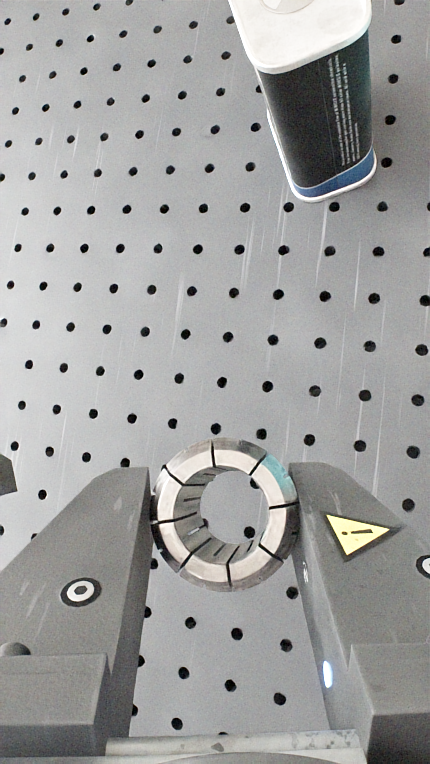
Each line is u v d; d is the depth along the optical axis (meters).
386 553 0.120
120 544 0.125
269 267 0.299
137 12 0.356
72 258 0.339
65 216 0.346
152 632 0.284
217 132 0.331
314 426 0.277
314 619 0.123
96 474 0.309
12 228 0.357
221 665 0.271
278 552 0.135
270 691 0.262
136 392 0.310
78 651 0.097
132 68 0.350
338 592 0.109
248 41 0.201
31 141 0.365
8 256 0.354
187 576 0.138
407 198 0.282
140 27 0.354
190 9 0.344
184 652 0.278
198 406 0.298
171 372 0.306
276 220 0.302
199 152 0.324
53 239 0.345
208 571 0.135
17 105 0.374
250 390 0.290
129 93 0.347
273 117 0.235
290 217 0.300
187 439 0.296
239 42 0.329
